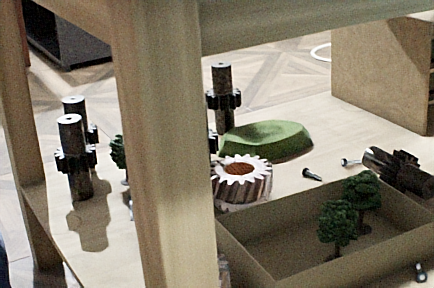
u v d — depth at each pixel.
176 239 0.600
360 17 0.649
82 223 1.166
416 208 1.024
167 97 0.545
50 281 1.370
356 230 0.972
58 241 1.113
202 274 0.631
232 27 0.578
